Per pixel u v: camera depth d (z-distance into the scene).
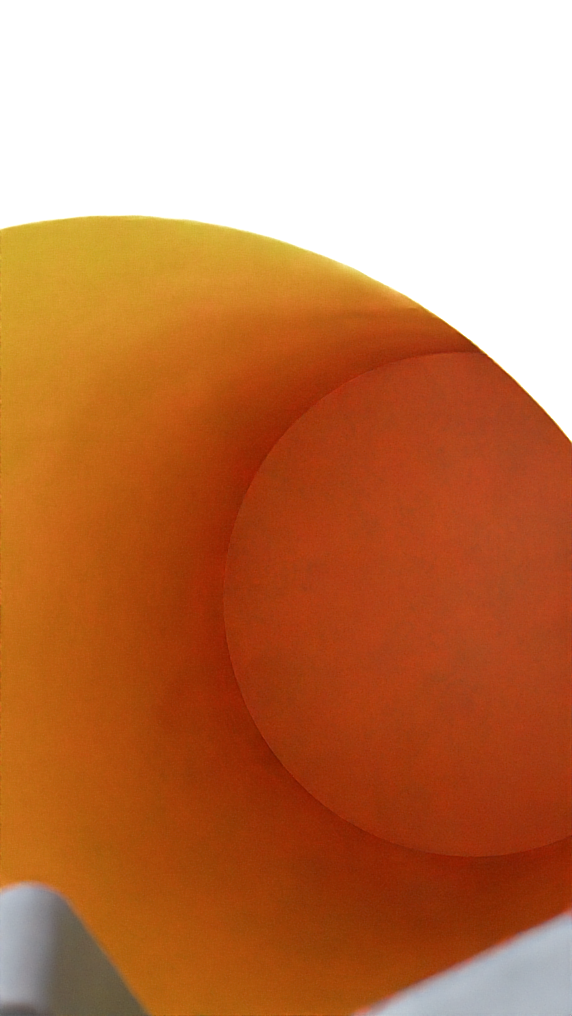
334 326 0.207
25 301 0.153
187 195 0.128
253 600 0.252
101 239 0.139
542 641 0.244
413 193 0.359
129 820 0.209
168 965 0.193
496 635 0.246
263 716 0.251
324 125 0.371
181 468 0.226
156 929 0.198
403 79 0.368
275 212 0.127
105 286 0.157
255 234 0.129
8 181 0.395
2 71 0.405
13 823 0.189
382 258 0.125
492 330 0.123
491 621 0.246
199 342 0.193
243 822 0.230
